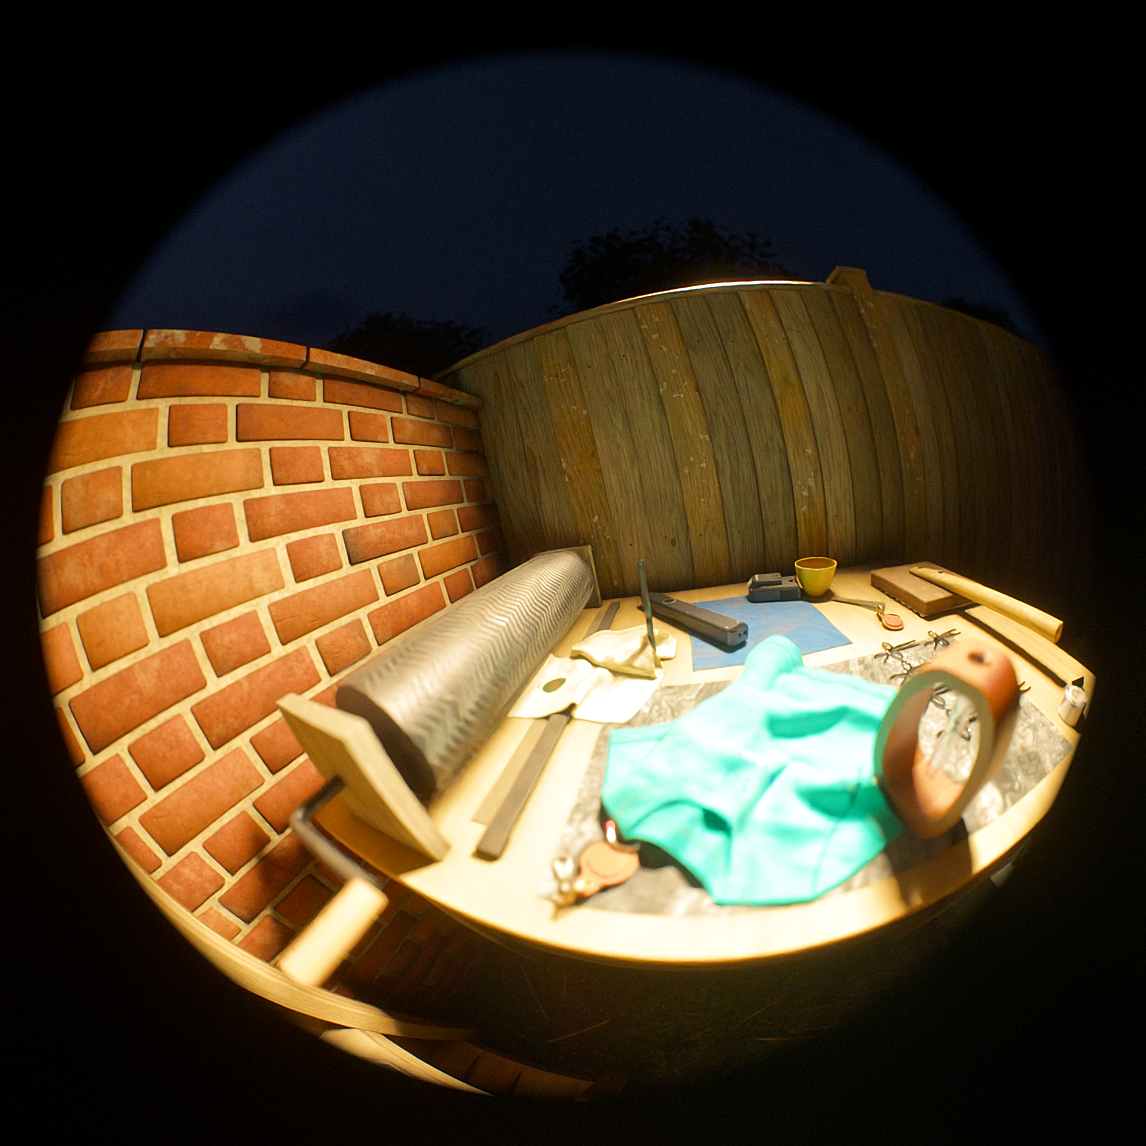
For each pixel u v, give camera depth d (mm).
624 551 856
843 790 153
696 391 691
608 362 731
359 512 477
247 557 275
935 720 165
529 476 885
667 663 495
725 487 732
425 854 200
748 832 173
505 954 413
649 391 726
